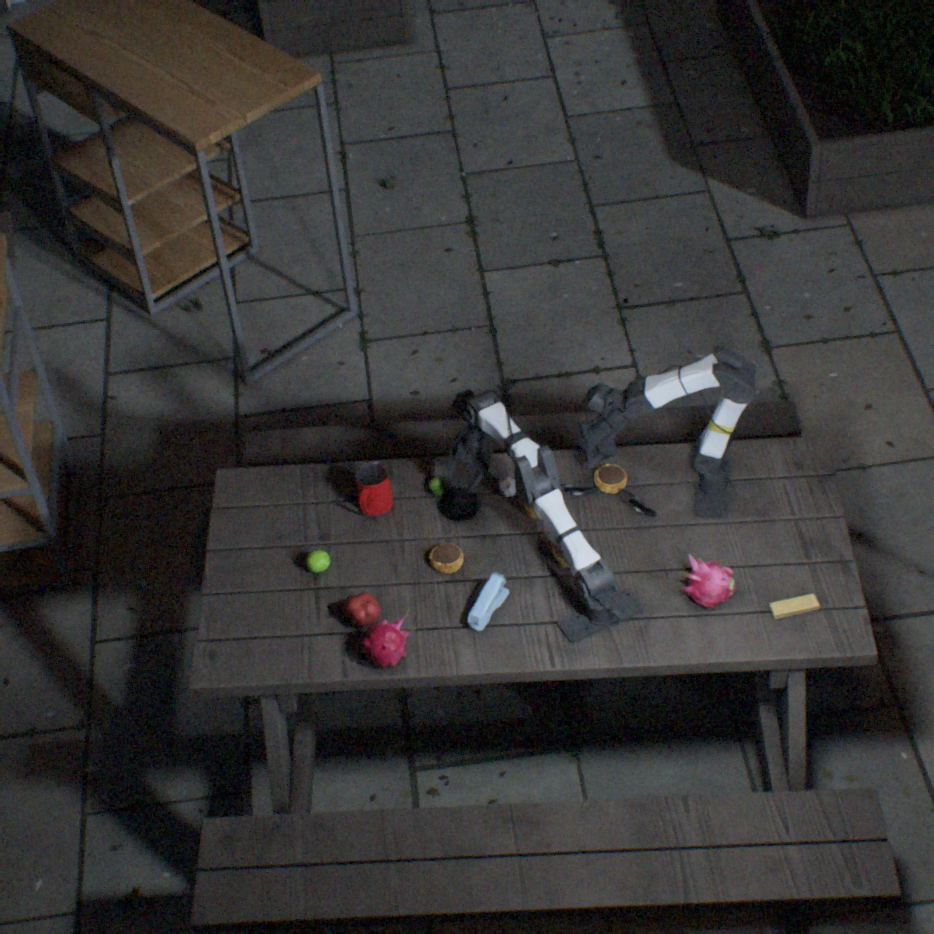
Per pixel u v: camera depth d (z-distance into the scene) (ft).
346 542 14.120
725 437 13.692
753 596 13.395
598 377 18.886
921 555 16.761
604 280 20.050
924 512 17.152
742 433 16.011
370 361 19.343
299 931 12.975
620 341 19.278
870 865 12.748
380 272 20.454
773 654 12.985
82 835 15.193
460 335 19.546
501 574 13.739
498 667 13.083
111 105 18.368
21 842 15.180
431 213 21.197
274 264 20.706
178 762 15.659
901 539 16.924
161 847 15.038
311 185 21.788
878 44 20.995
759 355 18.950
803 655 12.959
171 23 18.548
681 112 22.343
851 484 17.489
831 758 15.190
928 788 14.916
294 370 19.327
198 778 15.519
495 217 21.048
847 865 12.761
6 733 16.034
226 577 13.927
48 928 14.559
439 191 21.504
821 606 13.279
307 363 19.395
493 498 14.335
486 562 13.840
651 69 23.084
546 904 12.707
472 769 15.376
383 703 15.960
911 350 18.830
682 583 13.539
